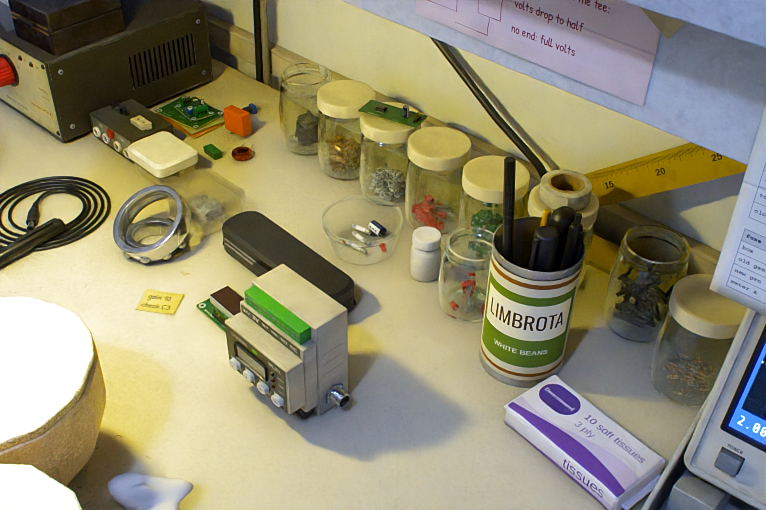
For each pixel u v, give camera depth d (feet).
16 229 2.762
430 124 3.056
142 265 2.635
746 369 1.727
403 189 2.934
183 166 2.926
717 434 1.797
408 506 1.985
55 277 2.584
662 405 2.235
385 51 3.121
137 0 3.359
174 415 2.181
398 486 2.027
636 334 2.438
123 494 1.899
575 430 2.077
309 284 2.123
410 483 2.034
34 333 1.901
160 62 3.306
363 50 3.198
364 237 2.762
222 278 2.594
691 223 2.555
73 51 3.010
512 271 2.073
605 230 2.718
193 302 2.509
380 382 2.281
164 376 2.283
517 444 2.129
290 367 2.009
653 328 2.459
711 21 0.931
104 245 2.707
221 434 2.137
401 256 2.691
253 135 3.231
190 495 1.997
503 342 2.210
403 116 2.745
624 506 1.957
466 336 2.421
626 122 2.556
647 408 2.226
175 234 2.588
